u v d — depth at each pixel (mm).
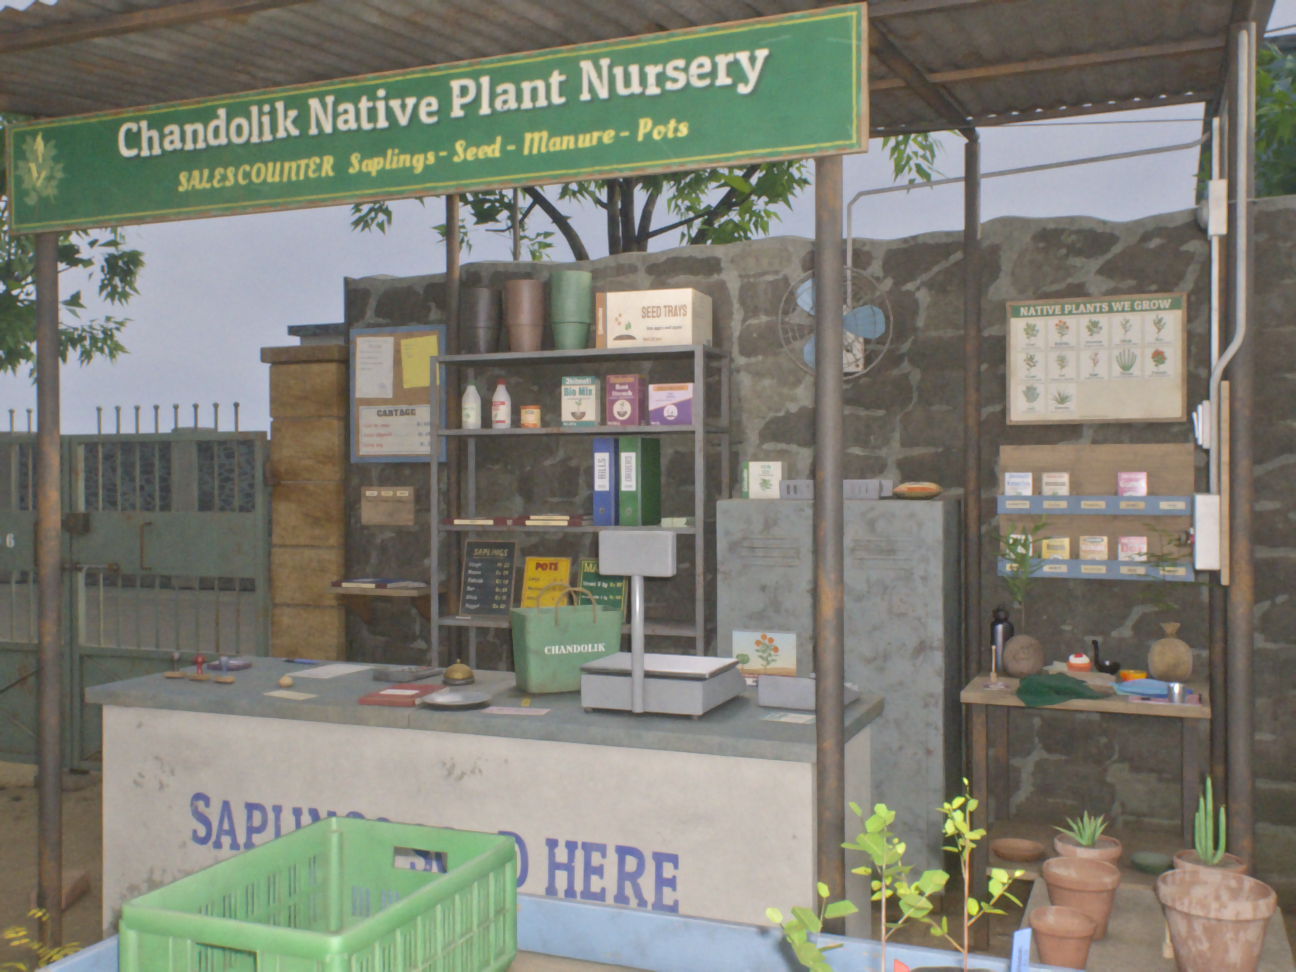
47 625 3252
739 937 1624
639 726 2775
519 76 2698
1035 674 3792
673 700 2865
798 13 2468
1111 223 4256
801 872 2632
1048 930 2346
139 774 3299
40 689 3256
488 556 4951
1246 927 2270
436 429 4835
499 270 5131
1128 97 4085
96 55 2939
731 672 3030
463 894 1573
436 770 2962
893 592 4107
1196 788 3561
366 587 5106
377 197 2835
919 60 3413
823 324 2476
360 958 1373
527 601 4855
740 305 4756
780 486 4332
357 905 1782
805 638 4218
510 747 2887
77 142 3165
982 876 3783
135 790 3304
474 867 1584
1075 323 4265
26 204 3230
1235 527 2814
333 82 2877
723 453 4700
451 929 1548
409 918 1449
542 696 3153
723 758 2694
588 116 2638
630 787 2776
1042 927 2355
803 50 2464
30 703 5962
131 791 3309
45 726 3253
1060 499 4210
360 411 5329
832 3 2467
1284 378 4072
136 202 3096
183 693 3230
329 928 1780
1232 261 2816
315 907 1765
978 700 3755
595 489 4620
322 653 5396
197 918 1396
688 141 2555
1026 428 4361
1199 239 4162
